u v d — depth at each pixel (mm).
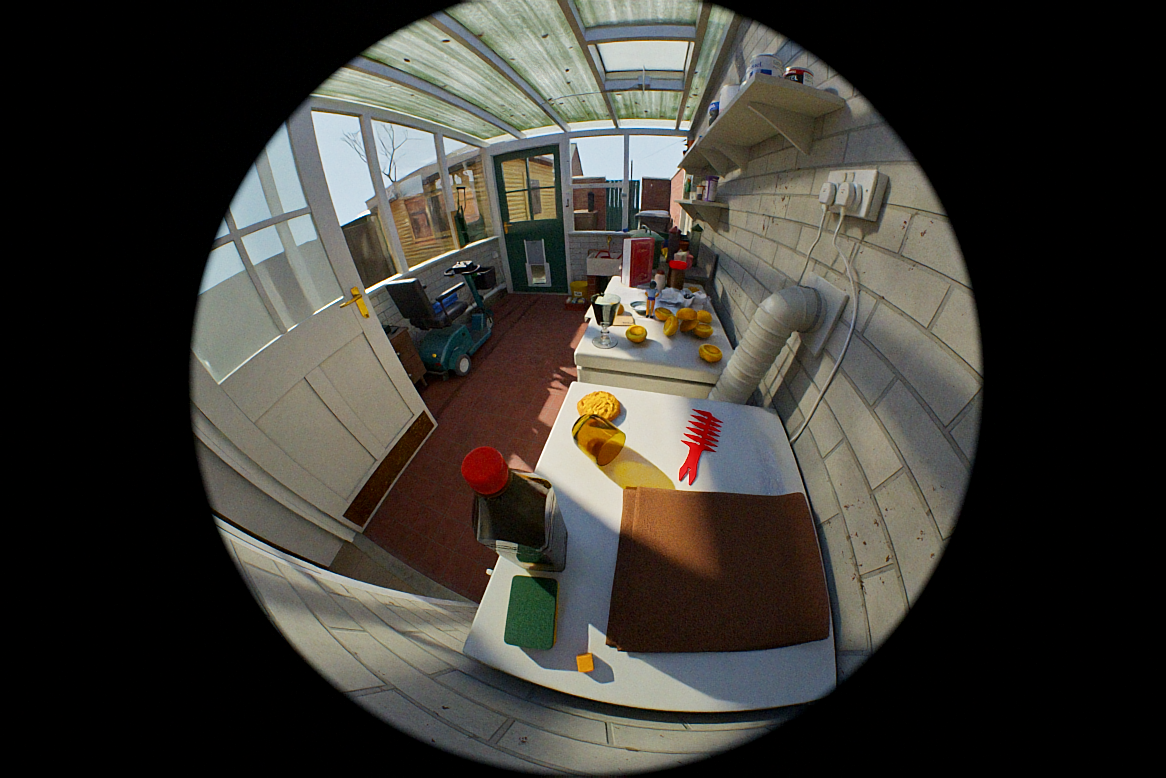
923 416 164
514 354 2269
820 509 328
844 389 327
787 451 439
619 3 453
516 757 75
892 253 206
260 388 515
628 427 520
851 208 246
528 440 1513
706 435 487
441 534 1035
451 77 918
